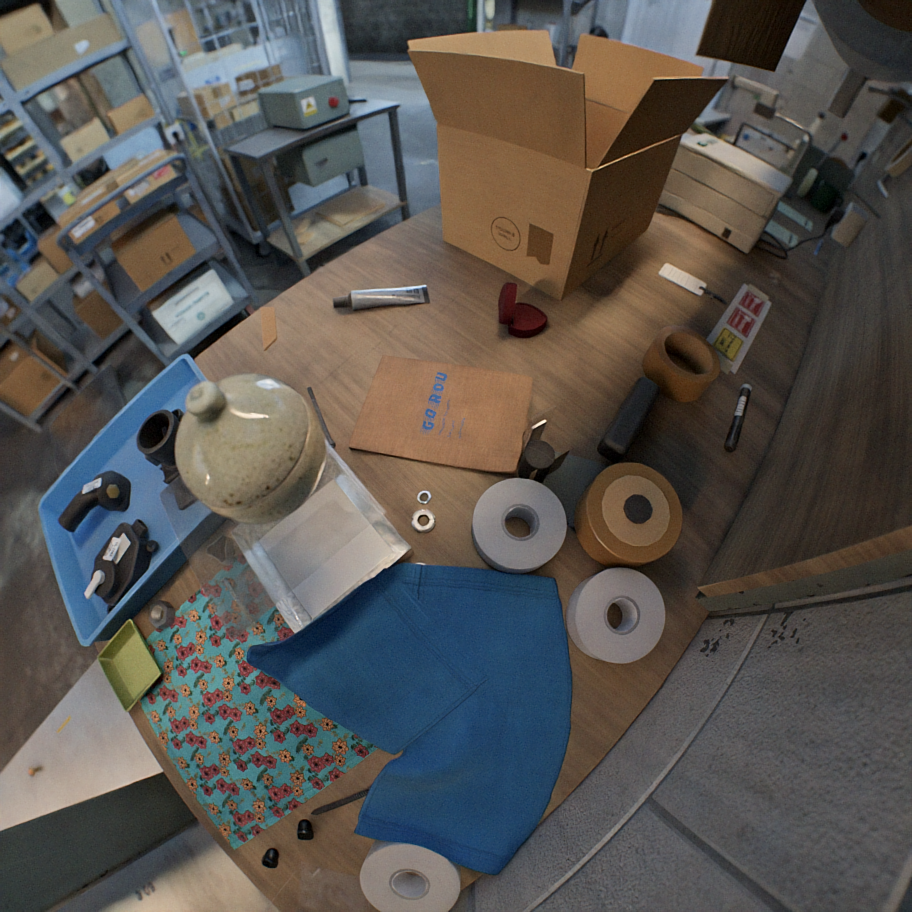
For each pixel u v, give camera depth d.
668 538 0.348
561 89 0.262
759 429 0.460
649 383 0.434
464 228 0.567
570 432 0.458
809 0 0.833
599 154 0.592
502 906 0.197
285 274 1.938
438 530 0.410
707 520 0.408
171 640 0.351
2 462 1.470
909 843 0.052
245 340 0.535
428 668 0.346
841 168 0.720
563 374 0.494
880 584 0.161
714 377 0.437
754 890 0.088
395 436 0.452
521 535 0.407
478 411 0.465
